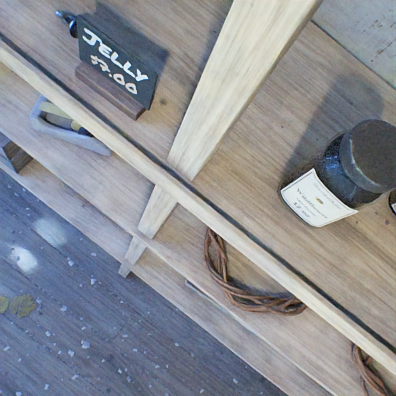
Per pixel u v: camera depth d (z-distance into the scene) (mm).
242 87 257
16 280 1456
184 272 758
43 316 1445
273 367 1186
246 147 455
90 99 424
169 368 1502
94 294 1510
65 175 753
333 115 499
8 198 1529
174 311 1565
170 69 459
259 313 741
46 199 1159
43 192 1162
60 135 750
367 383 750
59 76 422
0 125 749
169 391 1480
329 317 429
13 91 774
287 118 481
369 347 426
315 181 369
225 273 737
